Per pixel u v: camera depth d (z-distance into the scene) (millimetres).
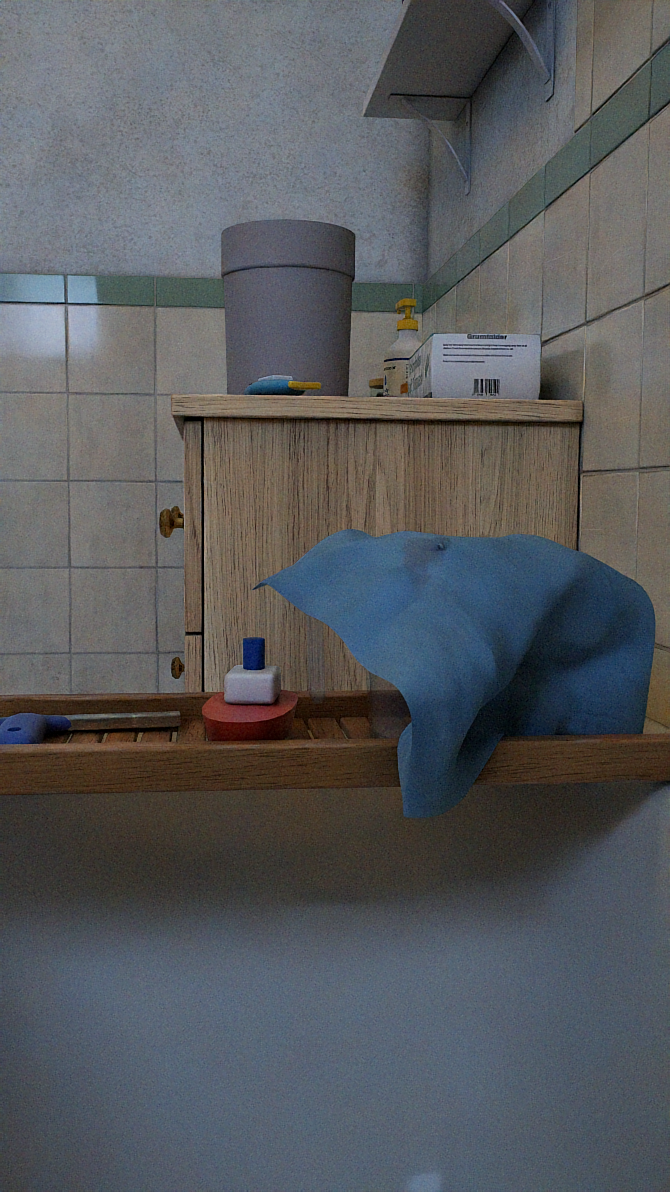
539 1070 866
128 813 932
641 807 775
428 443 1141
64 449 1958
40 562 1970
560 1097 842
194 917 935
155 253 1956
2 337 1931
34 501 1960
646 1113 745
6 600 1969
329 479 1133
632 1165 754
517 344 1168
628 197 1028
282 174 1968
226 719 730
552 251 1253
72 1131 888
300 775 718
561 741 736
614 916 799
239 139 1955
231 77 1945
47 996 903
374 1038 933
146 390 1965
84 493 1968
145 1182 884
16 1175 859
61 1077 896
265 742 722
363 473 1136
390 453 1137
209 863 939
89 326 1945
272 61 1950
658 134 959
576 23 1197
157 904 932
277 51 1949
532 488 1156
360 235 1991
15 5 1897
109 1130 894
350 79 1967
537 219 1309
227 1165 895
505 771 733
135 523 1982
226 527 1126
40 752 699
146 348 1959
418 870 946
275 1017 931
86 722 834
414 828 949
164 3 1922
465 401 1129
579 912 841
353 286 1989
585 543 1146
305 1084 922
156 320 1957
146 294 1951
